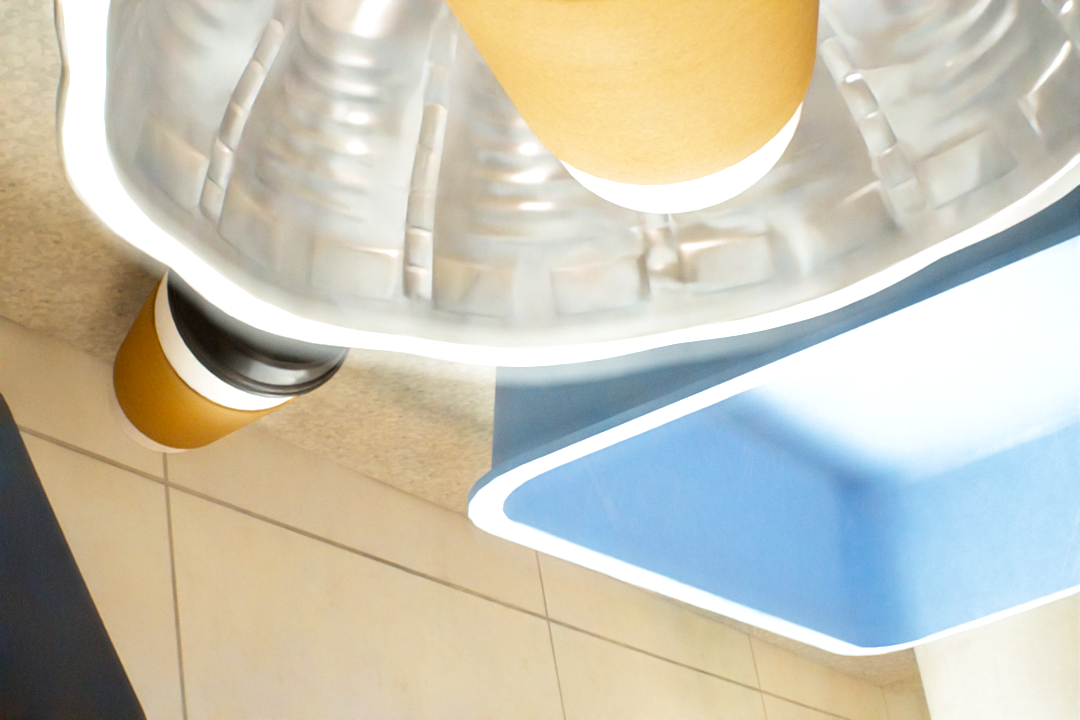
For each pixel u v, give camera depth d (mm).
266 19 370
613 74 214
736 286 432
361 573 715
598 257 433
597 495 629
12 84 445
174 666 580
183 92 353
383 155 410
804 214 430
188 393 514
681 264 432
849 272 423
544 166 436
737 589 718
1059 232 445
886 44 412
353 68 409
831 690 1241
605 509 631
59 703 83
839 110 420
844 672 1274
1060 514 812
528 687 812
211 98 360
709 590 693
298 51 392
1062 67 377
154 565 591
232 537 640
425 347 413
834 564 827
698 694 1003
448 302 417
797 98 246
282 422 678
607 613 928
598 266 434
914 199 414
